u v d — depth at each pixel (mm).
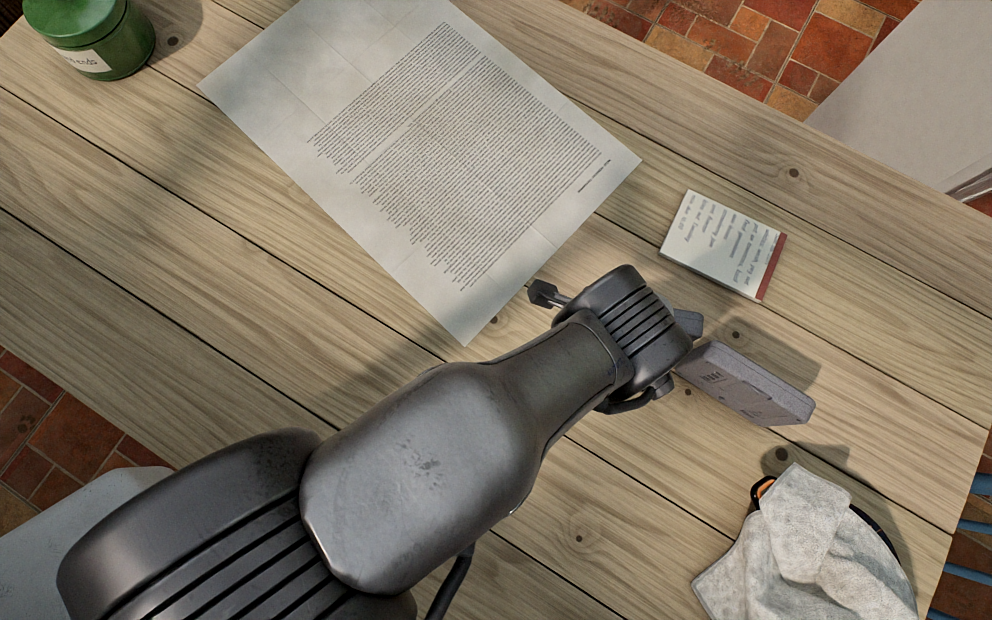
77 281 666
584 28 764
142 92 734
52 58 747
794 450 619
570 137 720
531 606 577
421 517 156
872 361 646
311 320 655
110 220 687
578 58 751
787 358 646
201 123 723
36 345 646
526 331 653
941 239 686
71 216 688
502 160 710
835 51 1661
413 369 641
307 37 757
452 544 163
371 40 757
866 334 654
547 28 764
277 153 711
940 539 596
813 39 1672
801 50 1662
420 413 166
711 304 663
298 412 627
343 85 738
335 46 754
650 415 629
